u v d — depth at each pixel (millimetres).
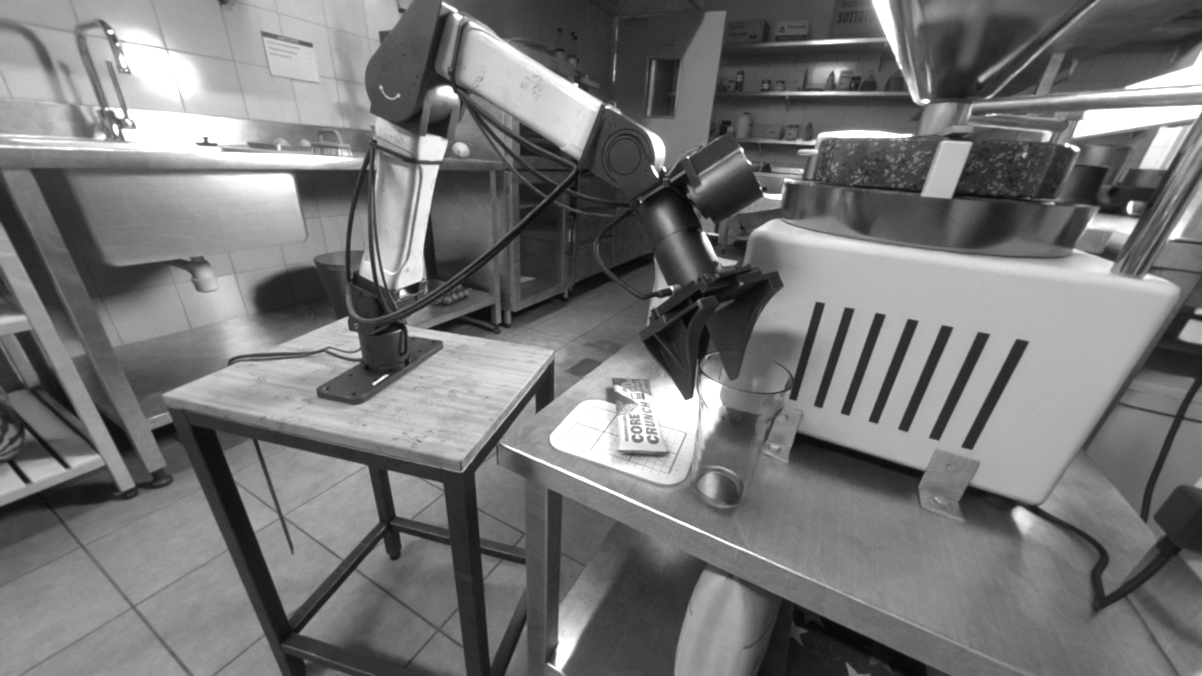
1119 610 374
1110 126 831
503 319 2614
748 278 402
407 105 433
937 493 490
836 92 4277
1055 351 402
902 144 441
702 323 389
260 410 527
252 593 699
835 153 507
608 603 810
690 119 3855
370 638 895
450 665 858
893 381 475
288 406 538
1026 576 401
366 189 2220
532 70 409
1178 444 712
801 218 524
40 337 976
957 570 402
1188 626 327
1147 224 355
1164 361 822
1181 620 334
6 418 1032
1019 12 404
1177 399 689
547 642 691
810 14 4397
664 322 407
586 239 2974
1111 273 375
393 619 934
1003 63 435
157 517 1138
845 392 505
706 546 429
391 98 434
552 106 416
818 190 492
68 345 1452
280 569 1024
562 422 579
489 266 2252
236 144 1693
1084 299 380
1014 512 478
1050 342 401
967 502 488
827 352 499
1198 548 312
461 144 1973
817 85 4558
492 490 1304
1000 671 330
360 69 2049
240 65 1662
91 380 1323
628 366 751
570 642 741
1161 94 342
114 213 1048
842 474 519
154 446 1192
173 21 1478
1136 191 1161
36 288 1362
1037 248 416
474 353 709
